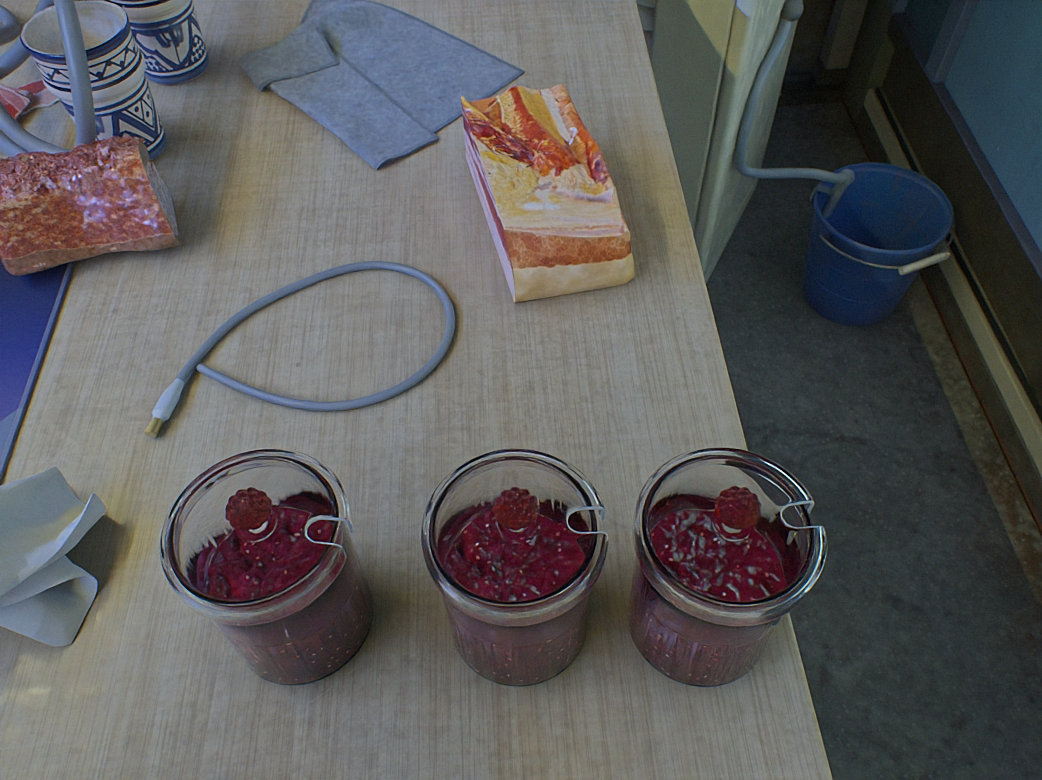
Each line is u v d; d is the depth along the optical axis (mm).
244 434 603
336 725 486
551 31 886
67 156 678
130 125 742
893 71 1847
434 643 513
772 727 481
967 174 1523
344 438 599
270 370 636
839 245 1486
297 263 700
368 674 503
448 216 729
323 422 608
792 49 2026
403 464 586
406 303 672
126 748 483
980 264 1558
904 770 1172
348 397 620
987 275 1538
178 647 515
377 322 661
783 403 1527
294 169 768
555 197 654
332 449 594
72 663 511
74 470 589
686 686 495
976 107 1522
